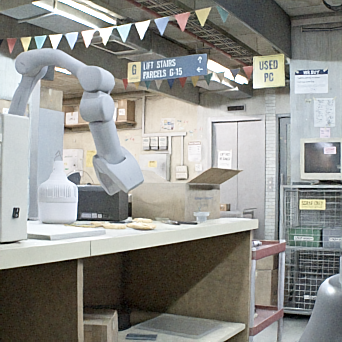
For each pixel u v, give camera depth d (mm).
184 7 3986
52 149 5212
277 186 7286
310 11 4437
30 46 4835
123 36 3864
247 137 7601
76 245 1049
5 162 949
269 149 7374
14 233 966
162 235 1347
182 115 8071
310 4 4259
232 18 4732
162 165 8028
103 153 1358
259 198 7476
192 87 7755
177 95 7353
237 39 4916
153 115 8323
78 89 8356
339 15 4382
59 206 1512
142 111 8389
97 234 1205
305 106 4515
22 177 987
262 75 4756
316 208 3971
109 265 2123
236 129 7689
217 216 1965
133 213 1840
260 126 7510
